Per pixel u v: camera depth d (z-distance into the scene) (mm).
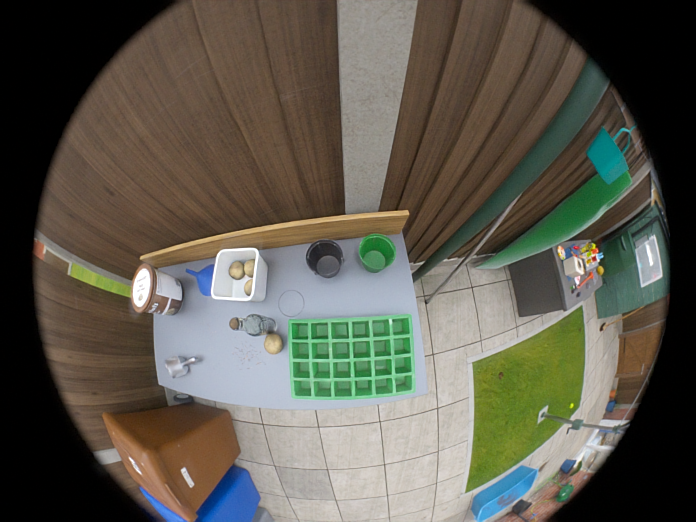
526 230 943
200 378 466
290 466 979
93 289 476
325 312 545
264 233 504
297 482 918
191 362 451
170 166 292
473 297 1412
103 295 575
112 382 434
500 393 1137
